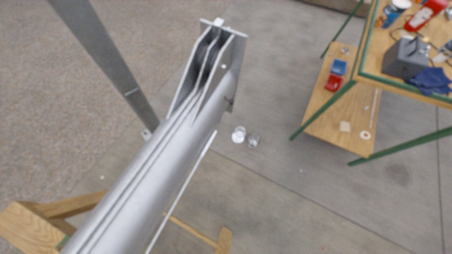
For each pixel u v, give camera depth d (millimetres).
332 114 1526
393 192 1466
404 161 1584
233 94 746
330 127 1469
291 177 1498
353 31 2358
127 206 420
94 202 838
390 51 904
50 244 588
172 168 489
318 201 1419
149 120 1264
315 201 1418
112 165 1515
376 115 1528
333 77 1674
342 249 1283
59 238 595
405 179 1514
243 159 1559
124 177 454
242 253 1256
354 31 2358
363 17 2487
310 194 1441
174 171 495
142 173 440
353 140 1420
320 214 1378
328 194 1445
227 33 531
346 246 1292
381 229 1346
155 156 460
